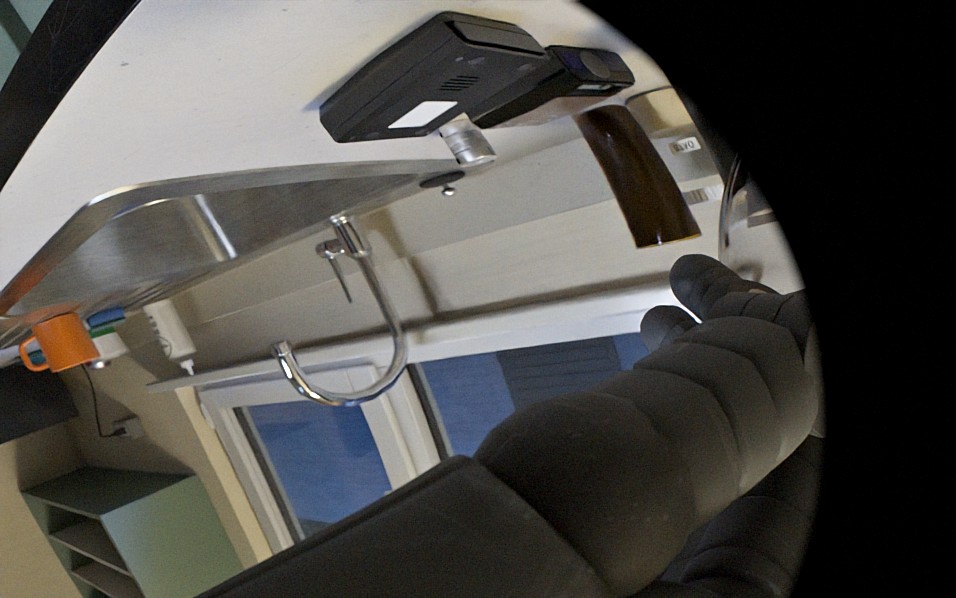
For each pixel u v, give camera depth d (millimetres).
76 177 287
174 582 1658
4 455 2392
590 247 524
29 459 2431
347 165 409
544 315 580
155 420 1765
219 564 1717
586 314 528
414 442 1023
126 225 823
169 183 344
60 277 787
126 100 201
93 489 1967
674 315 83
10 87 206
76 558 2453
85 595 2459
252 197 769
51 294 783
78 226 390
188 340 1235
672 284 73
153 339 1498
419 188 610
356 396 701
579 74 179
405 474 1050
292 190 703
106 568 2336
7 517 2382
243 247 852
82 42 152
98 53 153
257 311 1137
